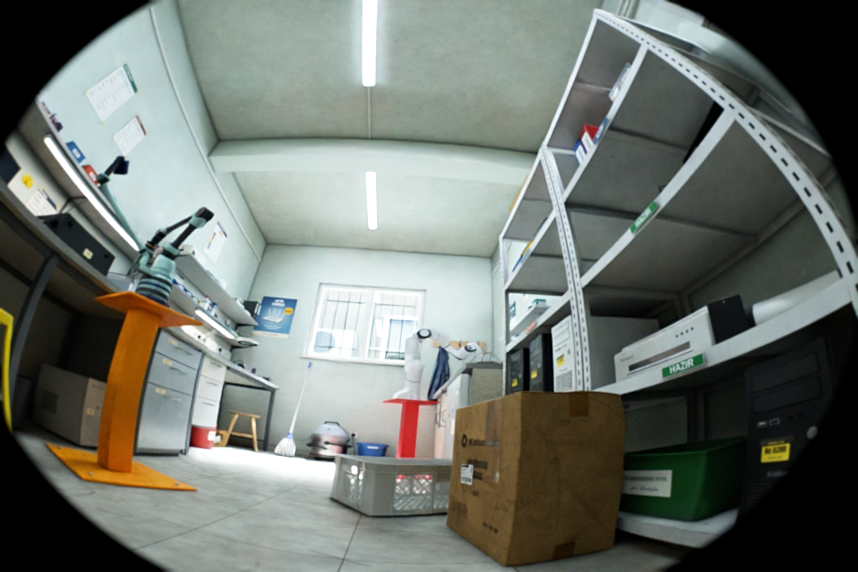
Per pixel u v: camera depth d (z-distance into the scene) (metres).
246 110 2.669
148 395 1.441
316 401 3.805
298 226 4.439
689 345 0.695
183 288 2.500
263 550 0.523
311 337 4.264
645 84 0.807
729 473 0.472
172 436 1.595
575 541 0.553
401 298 6.622
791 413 0.316
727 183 0.652
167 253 1.332
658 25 1.041
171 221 2.584
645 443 1.228
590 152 1.123
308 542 0.642
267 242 4.833
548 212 2.132
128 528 0.405
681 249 0.949
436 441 3.191
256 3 1.597
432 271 4.756
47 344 1.336
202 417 2.119
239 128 2.875
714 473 0.475
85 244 1.131
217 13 1.623
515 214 2.182
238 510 0.831
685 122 0.909
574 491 0.627
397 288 4.645
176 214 2.637
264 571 0.403
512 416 0.747
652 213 0.778
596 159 1.166
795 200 0.631
